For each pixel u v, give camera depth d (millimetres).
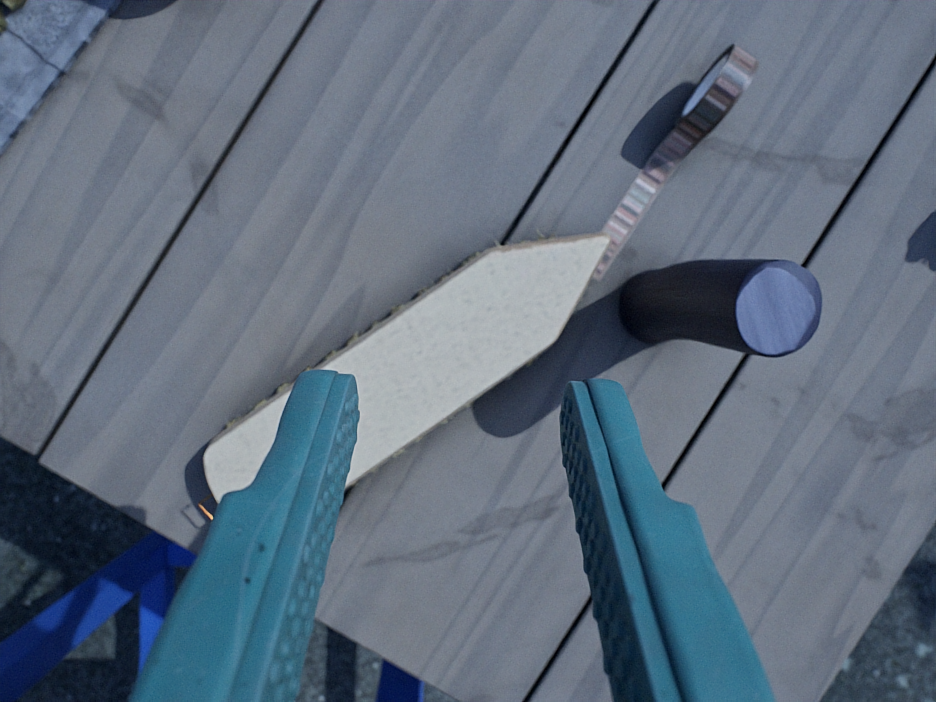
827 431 339
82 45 306
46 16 303
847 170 332
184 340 319
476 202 322
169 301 317
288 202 318
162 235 316
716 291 222
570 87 322
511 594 335
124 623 1063
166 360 319
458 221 322
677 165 322
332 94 316
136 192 314
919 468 342
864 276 335
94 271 315
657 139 326
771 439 337
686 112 316
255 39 313
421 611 333
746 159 329
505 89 320
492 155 322
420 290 323
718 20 324
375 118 318
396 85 317
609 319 330
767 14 325
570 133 351
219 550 80
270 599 75
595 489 96
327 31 314
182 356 319
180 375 319
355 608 331
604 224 327
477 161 321
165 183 314
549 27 320
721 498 337
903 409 340
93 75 310
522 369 329
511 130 321
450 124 320
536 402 330
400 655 333
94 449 319
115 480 320
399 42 316
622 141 325
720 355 334
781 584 342
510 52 319
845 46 328
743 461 337
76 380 317
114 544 1055
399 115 318
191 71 312
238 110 314
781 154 330
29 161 310
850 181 332
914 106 332
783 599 342
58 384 317
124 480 321
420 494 329
